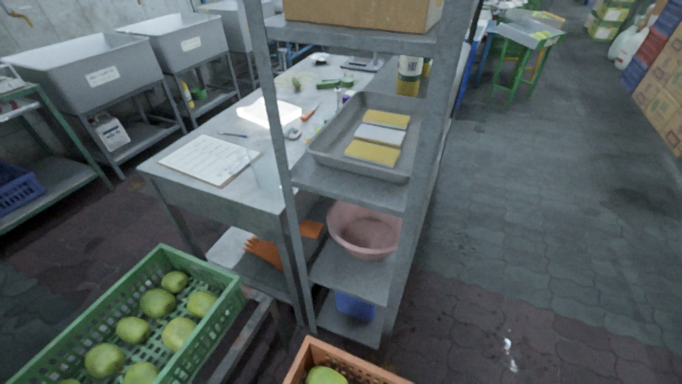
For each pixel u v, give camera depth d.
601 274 1.581
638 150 2.451
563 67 3.923
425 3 0.414
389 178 0.706
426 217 1.909
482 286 1.536
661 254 1.673
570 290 1.514
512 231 1.813
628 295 1.489
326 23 0.495
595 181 2.159
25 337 1.369
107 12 2.335
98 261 1.683
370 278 1.024
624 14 4.457
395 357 1.286
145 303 0.959
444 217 1.907
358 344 1.328
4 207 1.723
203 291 0.995
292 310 1.451
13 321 1.427
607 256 1.667
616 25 4.569
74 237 1.818
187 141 1.154
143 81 2.162
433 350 1.306
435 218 1.902
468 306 1.456
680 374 1.225
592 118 2.869
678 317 1.403
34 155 2.144
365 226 1.198
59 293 1.535
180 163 1.036
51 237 1.821
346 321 1.288
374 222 1.214
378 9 0.445
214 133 1.197
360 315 1.247
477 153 2.446
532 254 1.683
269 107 0.603
